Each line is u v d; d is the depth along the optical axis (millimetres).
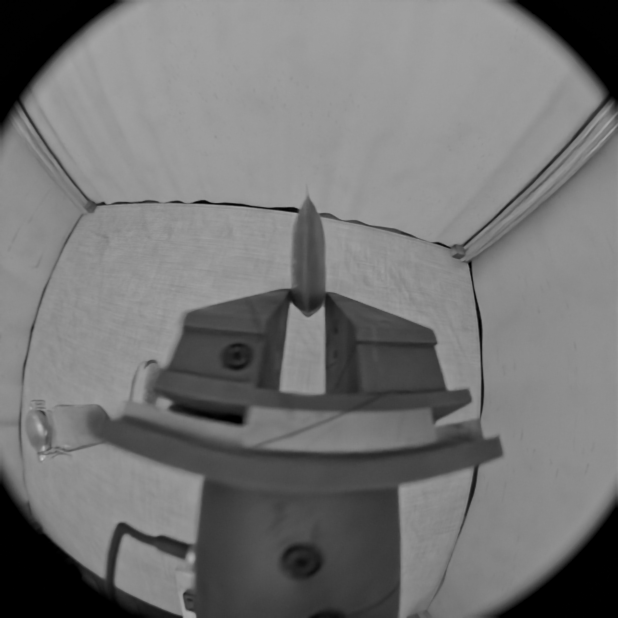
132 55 113
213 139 299
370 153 307
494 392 349
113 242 390
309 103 242
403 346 57
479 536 209
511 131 188
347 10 104
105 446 247
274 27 129
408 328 59
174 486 253
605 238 136
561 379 202
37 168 193
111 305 343
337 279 423
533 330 281
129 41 89
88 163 287
